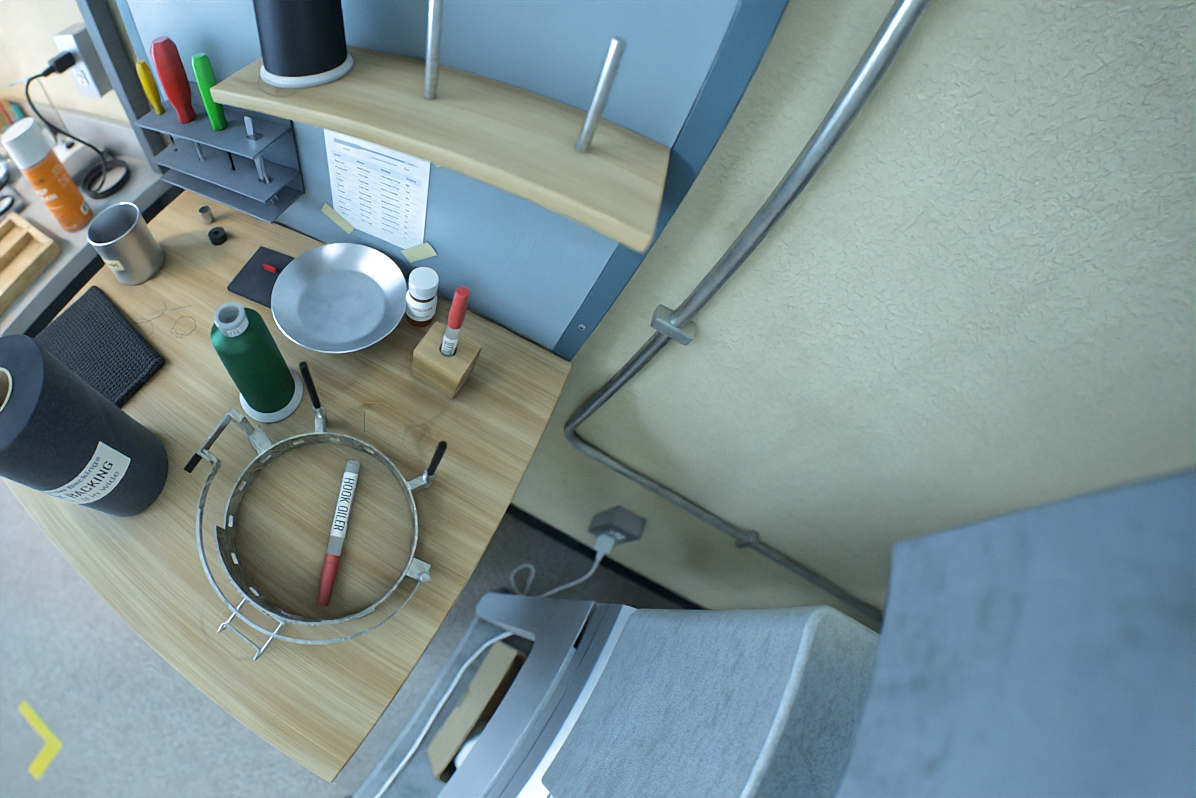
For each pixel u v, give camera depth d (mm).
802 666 132
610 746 235
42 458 254
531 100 244
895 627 70
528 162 211
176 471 419
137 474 363
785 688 132
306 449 424
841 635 132
